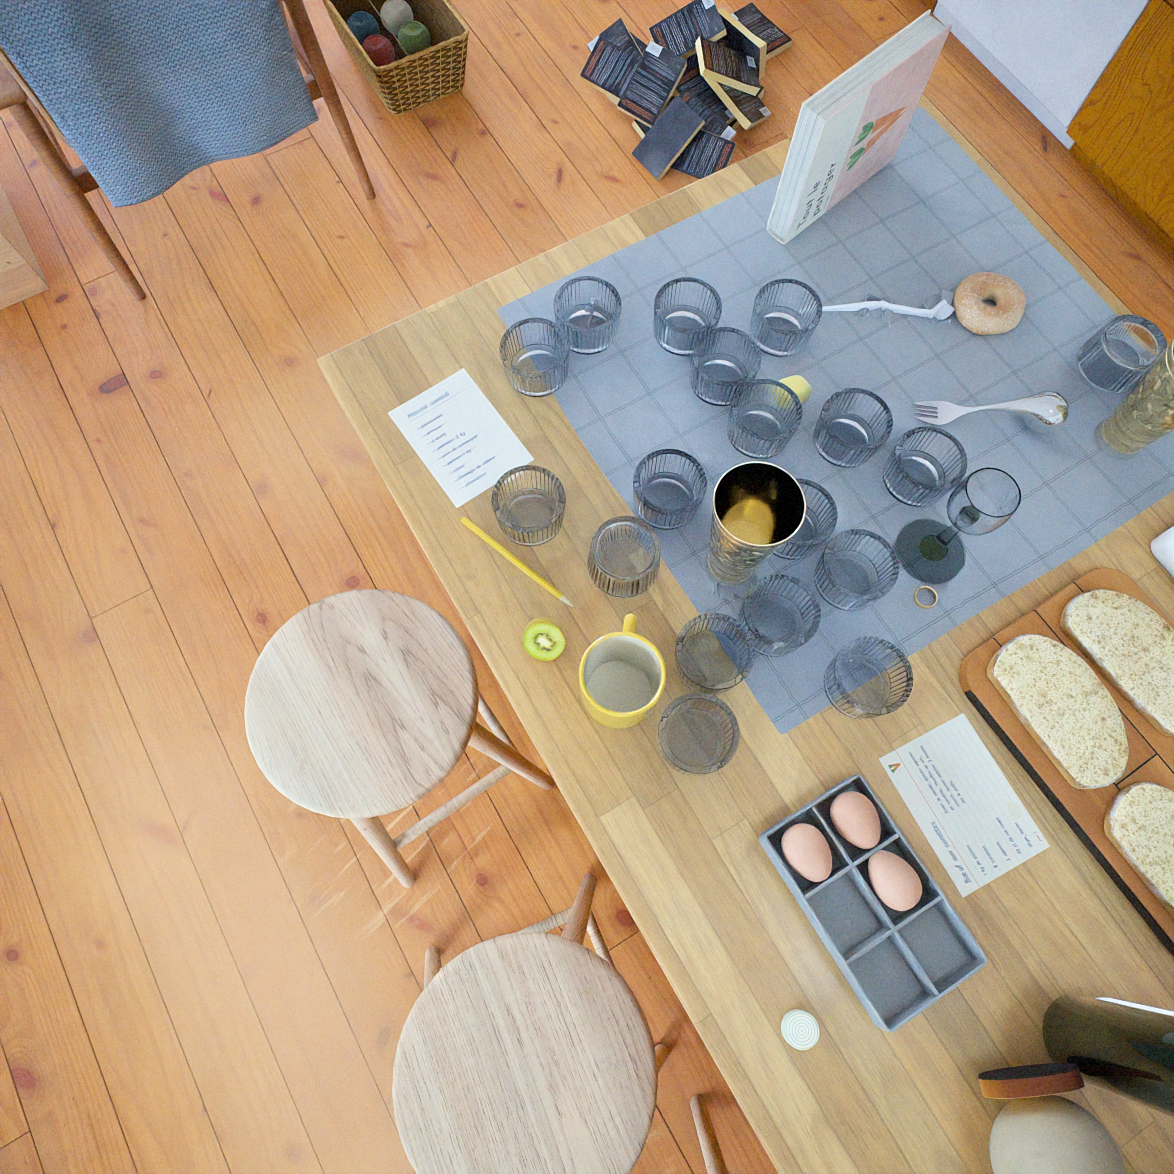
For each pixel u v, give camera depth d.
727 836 0.837
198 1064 1.554
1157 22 1.881
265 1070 1.552
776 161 1.125
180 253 2.158
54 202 2.205
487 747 1.291
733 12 2.474
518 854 1.684
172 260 2.150
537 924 1.400
